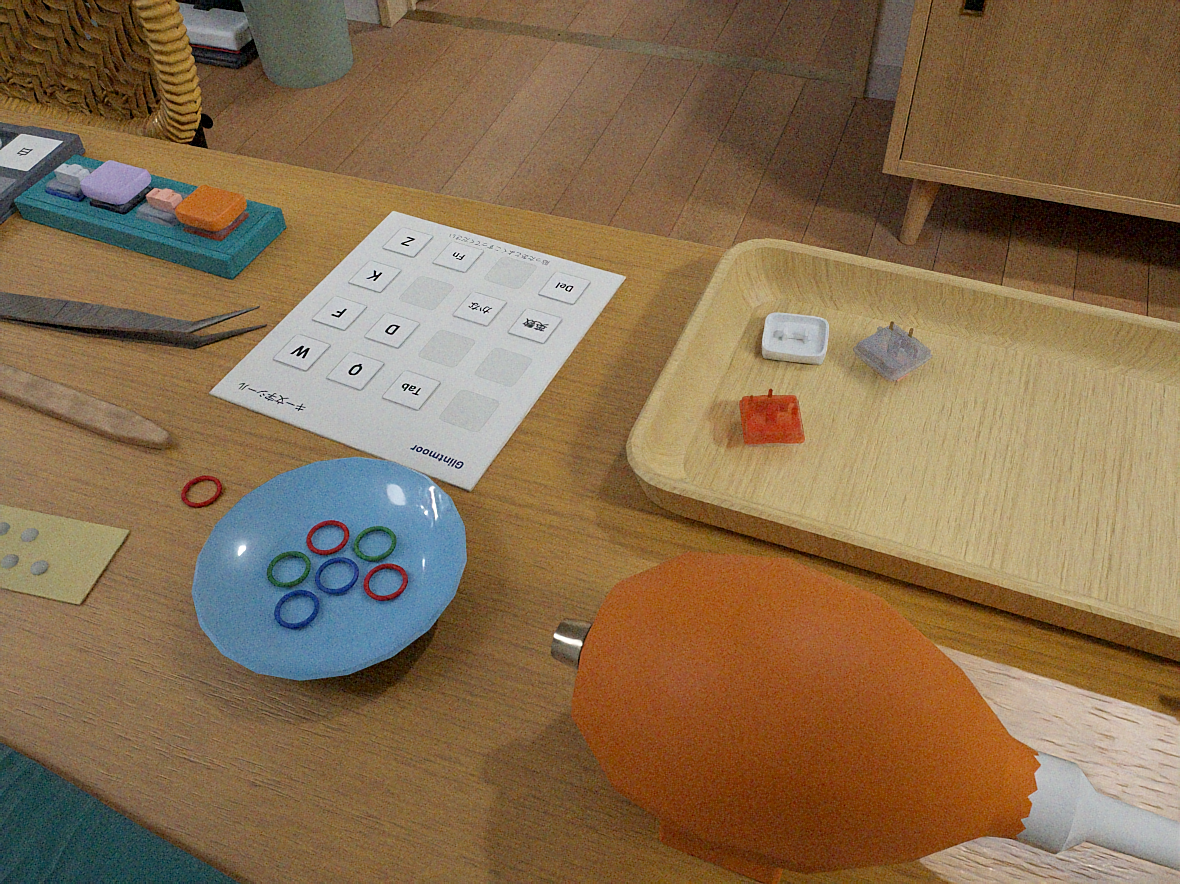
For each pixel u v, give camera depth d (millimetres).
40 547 261
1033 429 271
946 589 237
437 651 238
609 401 289
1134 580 240
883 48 1677
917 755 171
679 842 202
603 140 1683
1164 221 1495
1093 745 218
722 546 255
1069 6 1157
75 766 223
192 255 329
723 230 1517
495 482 271
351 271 329
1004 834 180
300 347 305
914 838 174
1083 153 1266
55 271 336
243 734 226
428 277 325
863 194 1563
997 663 231
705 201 1565
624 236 337
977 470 263
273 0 1704
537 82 1810
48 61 503
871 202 1549
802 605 181
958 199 1546
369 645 234
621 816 211
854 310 303
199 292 326
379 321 312
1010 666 231
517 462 275
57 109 522
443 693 231
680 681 177
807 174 1602
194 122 466
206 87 1839
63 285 331
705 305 289
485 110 1756
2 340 314
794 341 292
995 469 263
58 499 272
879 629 180
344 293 322
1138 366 283
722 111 1728
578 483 270
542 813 212
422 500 256
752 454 269
